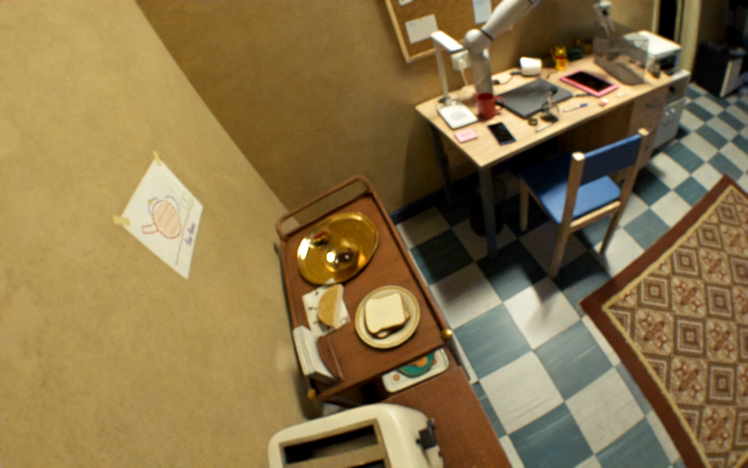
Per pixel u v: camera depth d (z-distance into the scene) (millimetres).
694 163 1517
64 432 175
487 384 1297
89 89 407
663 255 1301
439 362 1311
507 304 1496
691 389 882
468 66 1364
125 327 368
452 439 510
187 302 562
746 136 1413
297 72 1156
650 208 1489
